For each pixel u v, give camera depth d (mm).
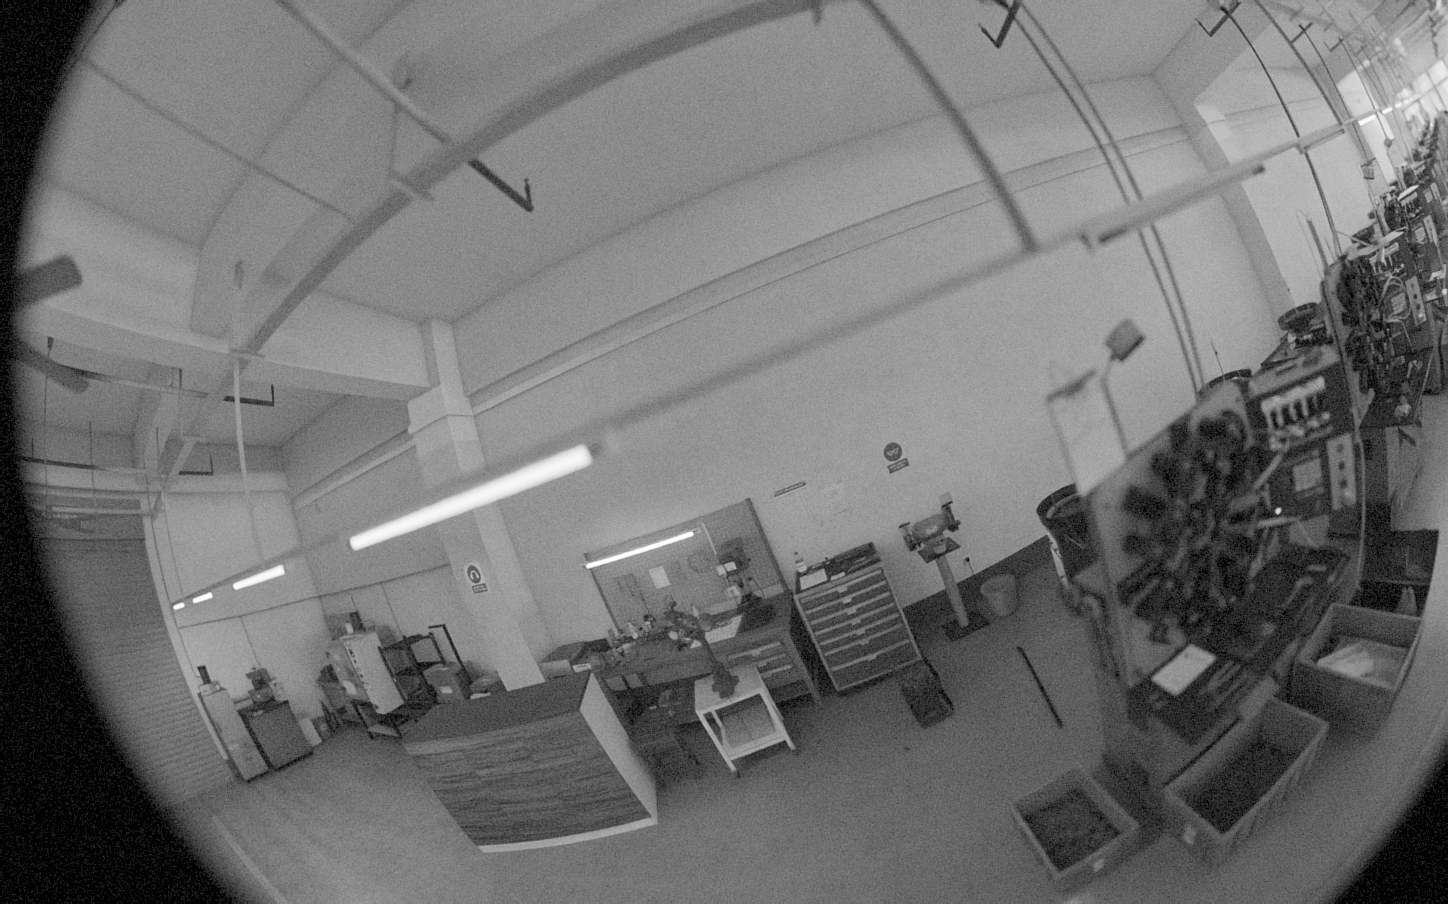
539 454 964
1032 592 3169
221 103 710
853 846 1327
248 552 2760
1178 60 3631
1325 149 4040
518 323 4085
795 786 1959
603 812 1684
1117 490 1115
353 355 2723
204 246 1142
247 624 2171
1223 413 1105
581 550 3781
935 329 3932
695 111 3008
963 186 4076
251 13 532
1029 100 4199
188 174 756
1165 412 3662
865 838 1364
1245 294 3775
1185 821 507
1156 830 617
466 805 1386
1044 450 3706
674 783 2207
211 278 1070
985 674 2428
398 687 3021
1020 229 982
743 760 2371
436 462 3557
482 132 1163
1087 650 2084
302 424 3993
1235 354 3680
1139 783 870
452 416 3698
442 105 1859
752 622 3074
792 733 2578
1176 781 670
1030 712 1837
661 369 4004
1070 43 3347
